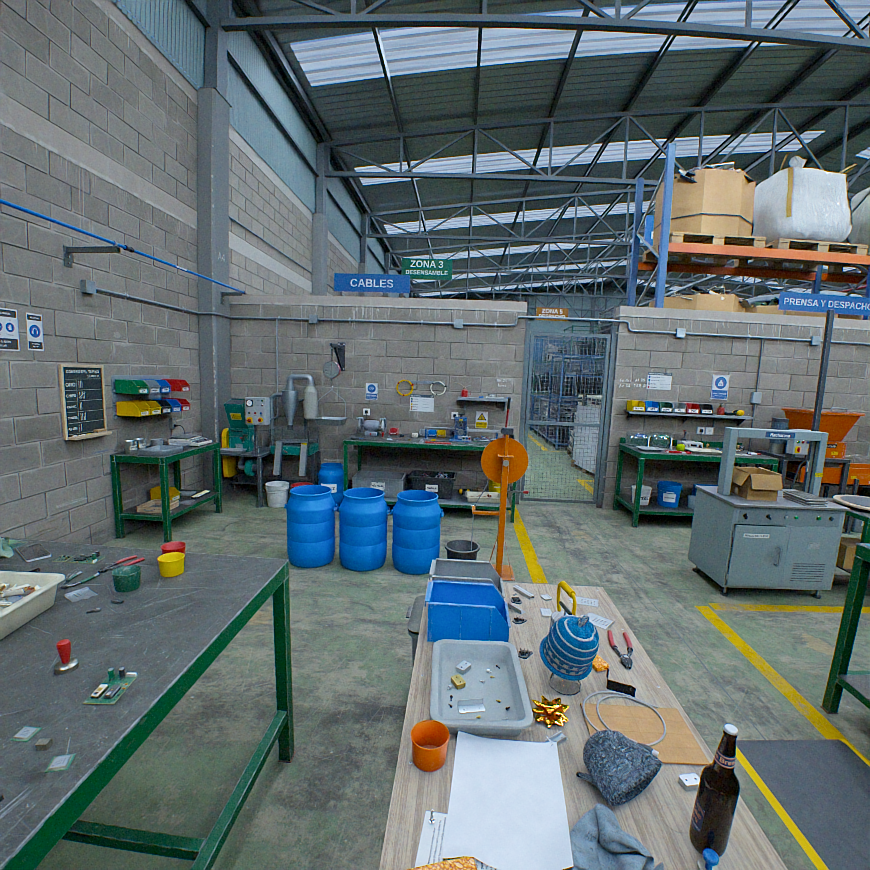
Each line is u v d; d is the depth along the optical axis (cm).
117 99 373.4
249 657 246.8
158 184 437.5
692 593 344.1
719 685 235.5
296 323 556.9
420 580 352.9
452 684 113.1
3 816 65.1
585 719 101.9
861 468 490.6
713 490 365.5
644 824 76.6
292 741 181.4
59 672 99.4
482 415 562.2
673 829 75.6
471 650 123.6
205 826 149.6
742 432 341.7
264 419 503.4
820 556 329.0
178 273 481.3
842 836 148.4
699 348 539.4
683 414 531.3
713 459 486.7
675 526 509.9
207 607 133.8
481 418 562.8
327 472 526.1
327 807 160.5
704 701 223.1
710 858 67.1
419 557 358.4
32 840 63.1
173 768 172.2
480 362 553.3
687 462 559.0
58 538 343.8
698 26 466.5
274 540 422.6
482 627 130.5
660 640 278.7
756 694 228.2
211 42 486.1
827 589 332.4
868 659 257.8
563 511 555.3
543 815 78.3
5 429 296.2
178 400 476.7
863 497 363.1
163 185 445.1
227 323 552.2
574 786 84.5
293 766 177.6
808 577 331.7
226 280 543.6
